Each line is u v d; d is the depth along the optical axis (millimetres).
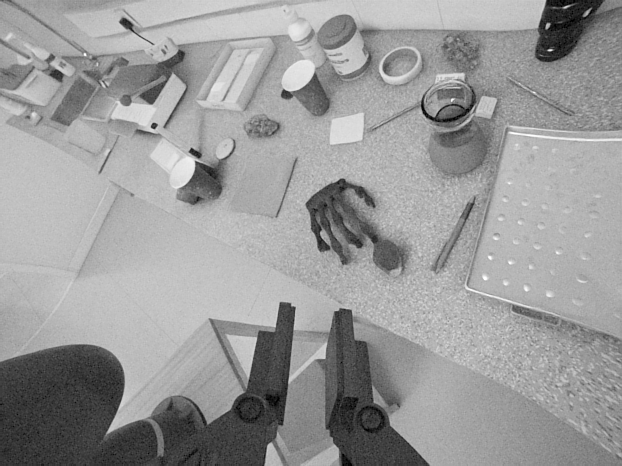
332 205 613
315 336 1170
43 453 357
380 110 681
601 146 457
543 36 510
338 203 642
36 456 353
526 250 454
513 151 517
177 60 1216
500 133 541
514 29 598
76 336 2408
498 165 517
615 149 449
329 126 733
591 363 383
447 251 503
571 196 449
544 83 534
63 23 1665
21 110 2045
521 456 1027
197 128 985
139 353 2007
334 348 123
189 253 2128
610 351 381
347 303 556
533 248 450
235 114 919
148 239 2400
